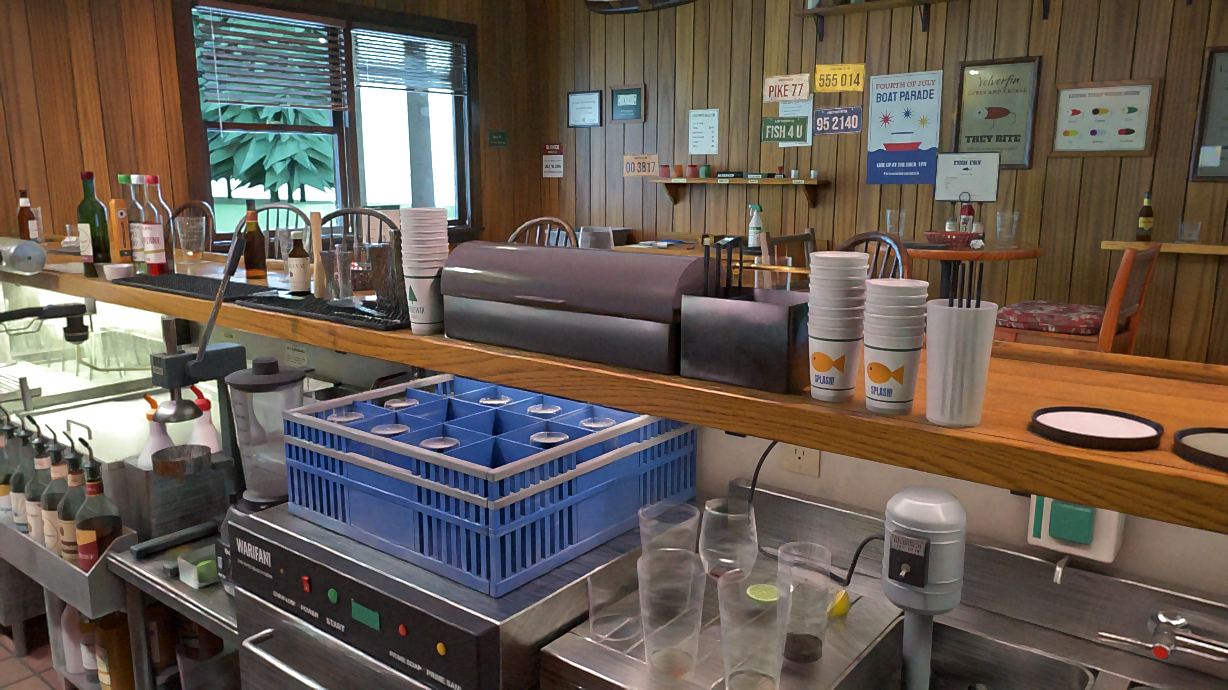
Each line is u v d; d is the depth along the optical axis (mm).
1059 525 1179
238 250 1838
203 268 2879
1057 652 1209
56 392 2605
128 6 4490
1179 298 4338
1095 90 4414
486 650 1149
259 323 2042
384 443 1333
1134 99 4320
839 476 1469
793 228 5534
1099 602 1222
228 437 1920
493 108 6474
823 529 1467
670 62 5903
